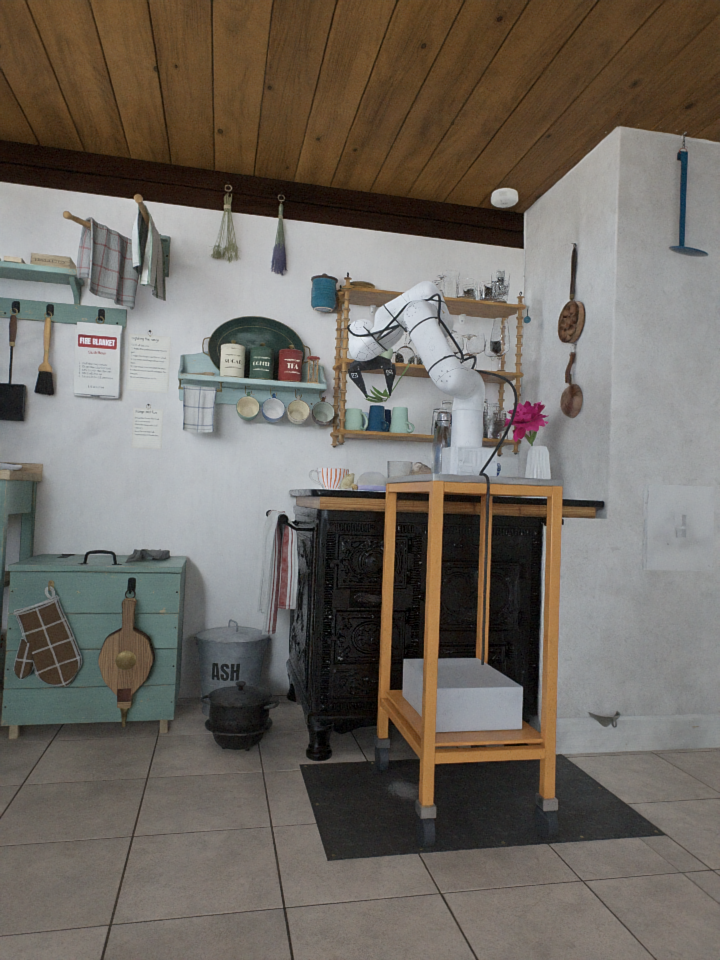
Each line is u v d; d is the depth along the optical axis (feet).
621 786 5.952
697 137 7.175
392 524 6.115
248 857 4.554
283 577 6.600
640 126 7.006
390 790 5.657
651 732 6.872
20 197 7.745
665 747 6.902
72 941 3.661
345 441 8.489
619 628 6.884
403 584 6.381
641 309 7.024
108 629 6.674
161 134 7.516
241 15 5.612
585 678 6.789
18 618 6.428
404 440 8.562
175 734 6.789
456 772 6.086
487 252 8.968
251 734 6.239
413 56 6.035
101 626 6.660
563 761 6.452
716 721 7.037
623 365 6.964
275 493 8.288
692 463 7.108
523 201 8.846
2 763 5.945
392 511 6.118
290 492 8.140
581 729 6.707
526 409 7.550
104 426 7.874
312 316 8.440
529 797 5.631
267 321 8.246
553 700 4.976
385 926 3.880
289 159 7.947
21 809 5.119
